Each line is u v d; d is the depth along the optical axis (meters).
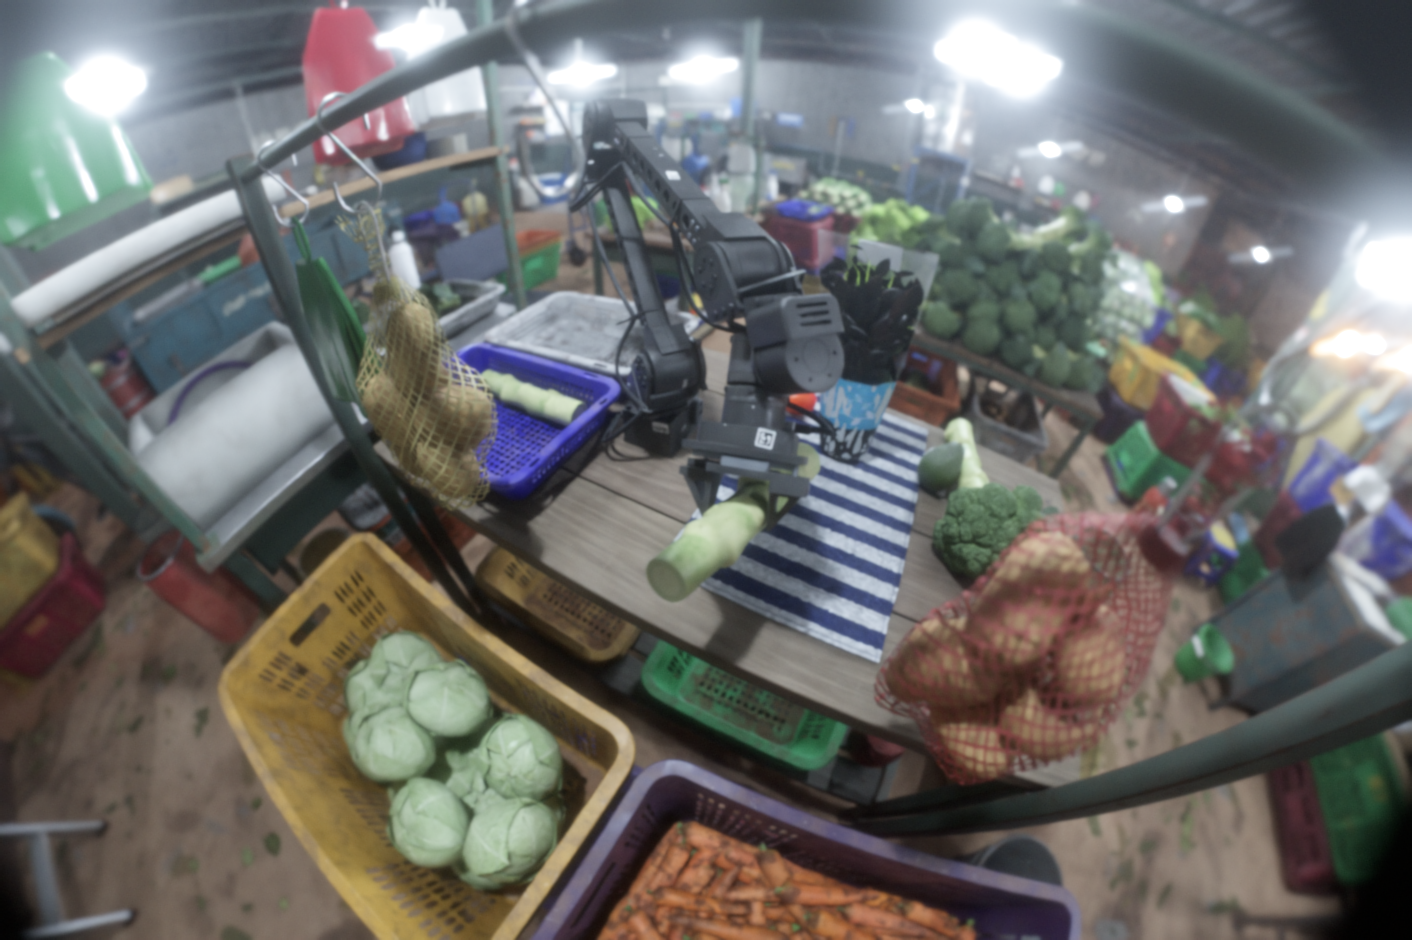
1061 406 1.397
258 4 1.327
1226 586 1.242
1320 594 0.558
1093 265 1.175
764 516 0.384
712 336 2.671
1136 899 0.550
